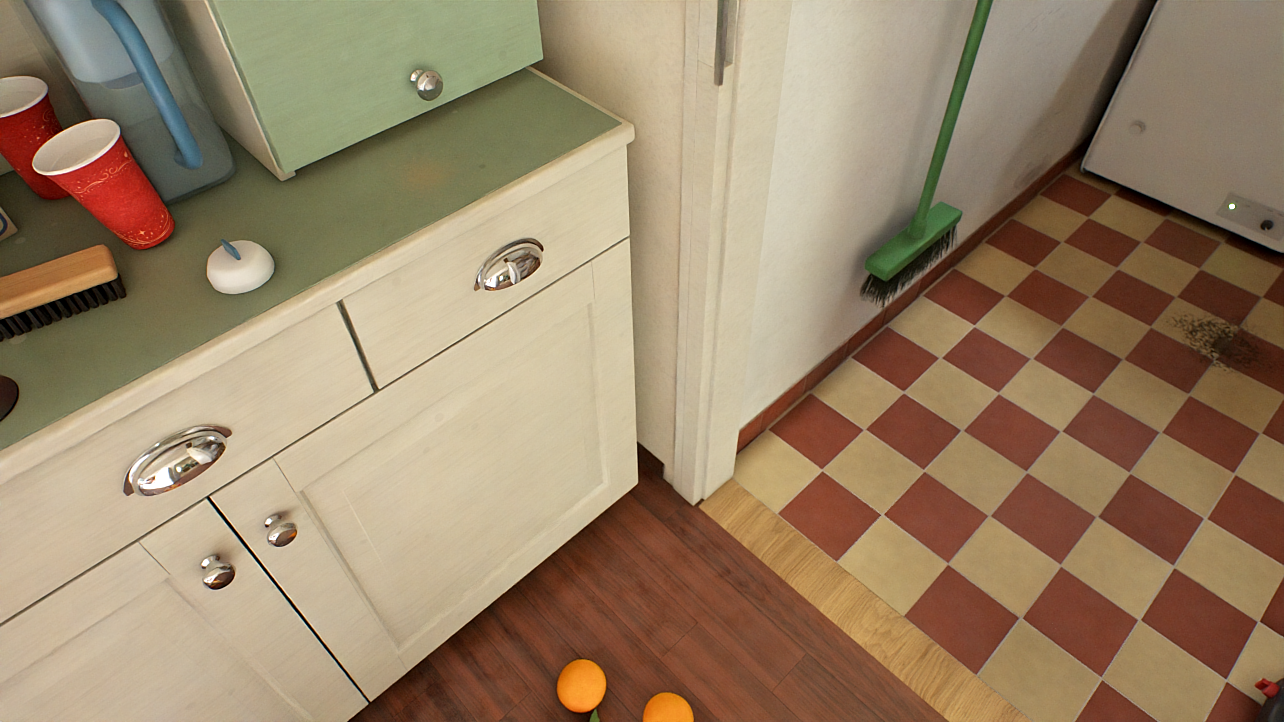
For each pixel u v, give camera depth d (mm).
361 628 1138
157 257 790
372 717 1336
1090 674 1368
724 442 1512
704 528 1568
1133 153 2182
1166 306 1966
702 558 1525
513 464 1190
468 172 880
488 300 952
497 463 1158
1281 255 2087
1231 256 2087
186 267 779
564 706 1344
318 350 811
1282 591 1464
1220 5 1864
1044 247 2121
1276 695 1289
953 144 1618
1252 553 1516
